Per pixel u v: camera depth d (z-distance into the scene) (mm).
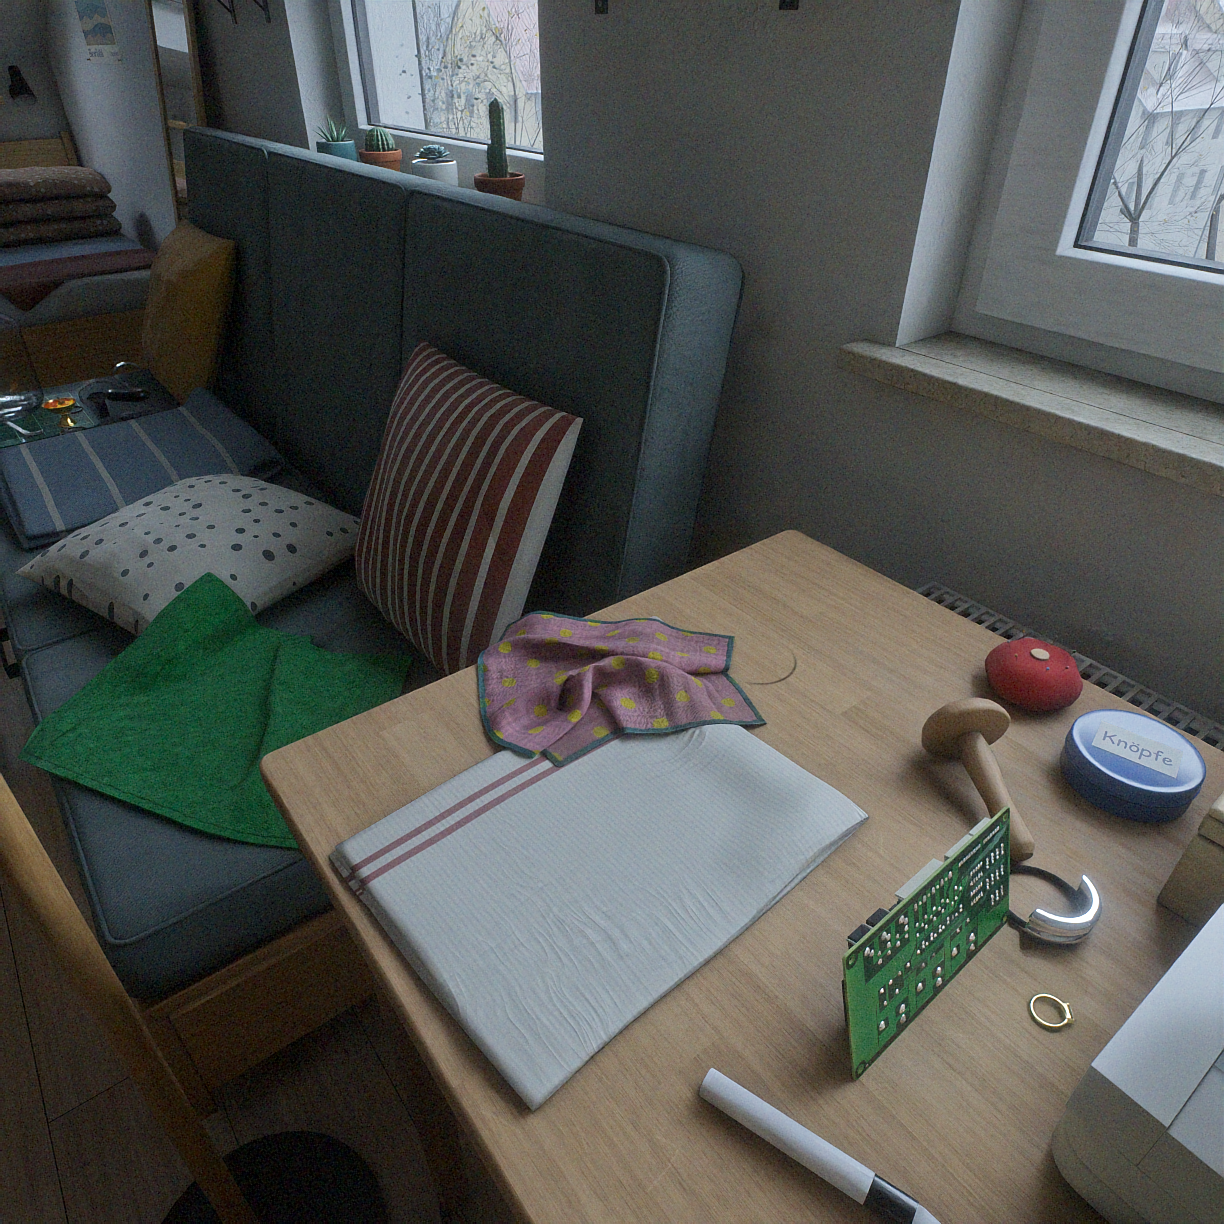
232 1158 1054
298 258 1650
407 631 1186
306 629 1293
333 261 1524
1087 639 844
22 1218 1013
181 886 906
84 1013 1228
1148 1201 346
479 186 1374
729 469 1183
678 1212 382
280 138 2078
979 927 484
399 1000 467
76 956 614
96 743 1072
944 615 773
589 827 561
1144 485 751
